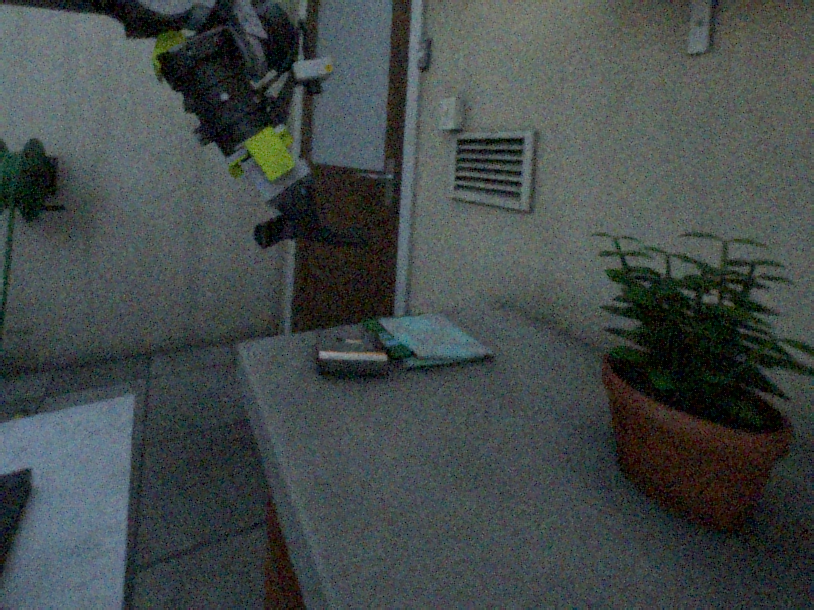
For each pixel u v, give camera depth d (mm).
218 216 1940
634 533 280
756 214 423
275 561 484
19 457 356
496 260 750
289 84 319
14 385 1542
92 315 1734
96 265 1731
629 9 547
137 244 1795
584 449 360
